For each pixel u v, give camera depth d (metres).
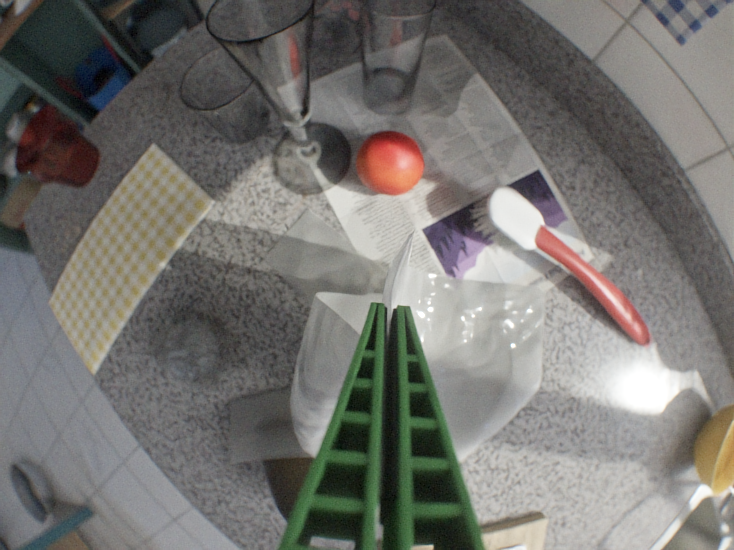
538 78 0.316
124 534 1.058
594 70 0.249
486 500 0.272
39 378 1.144
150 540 1.063
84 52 0.978
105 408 1.140
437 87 0.317
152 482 1.106
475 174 0.306
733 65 0.112
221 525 0.266
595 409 0.281
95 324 0.286
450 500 0.052
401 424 0.063
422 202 0.302
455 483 0.051
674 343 0.288
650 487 0.267
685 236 0.273
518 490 0.273
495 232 0.300
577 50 0.251
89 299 0.289
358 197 0.303
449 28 0.328
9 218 0.961
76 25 0.822
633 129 0.255
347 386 0.070
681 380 0.283
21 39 0.612
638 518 0.261
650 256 0.299
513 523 0.261
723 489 0.194
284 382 0.285
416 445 0.067
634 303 0.293
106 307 0.288
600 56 0.238
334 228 0.300
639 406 0.280
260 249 0.298
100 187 0.306
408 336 0.091
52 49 0.805
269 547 0.264
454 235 0.299
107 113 0.317
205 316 0.291
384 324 0.092
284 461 0.231
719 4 0.070
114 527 1.061
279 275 0.296
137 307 0.291
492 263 0.297
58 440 1.108
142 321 0.290
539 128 0.314
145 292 0.292
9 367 1.142
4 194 0.841
